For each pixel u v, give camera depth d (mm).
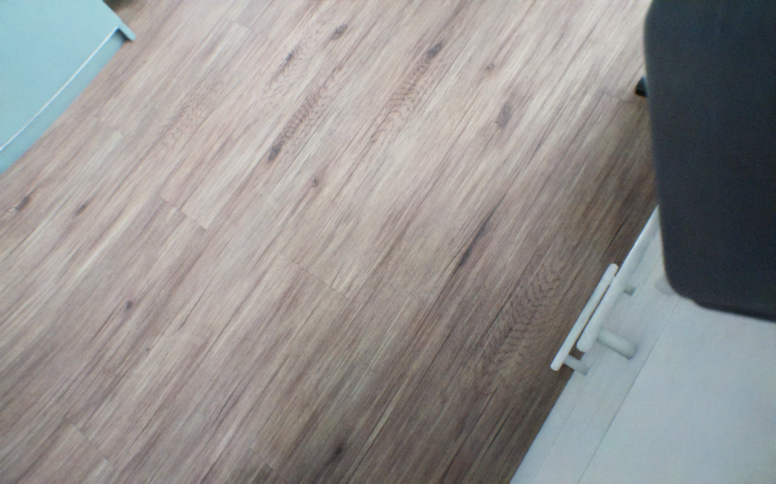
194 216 1074
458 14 1087
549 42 1008
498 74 1012
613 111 925
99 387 988
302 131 1082
